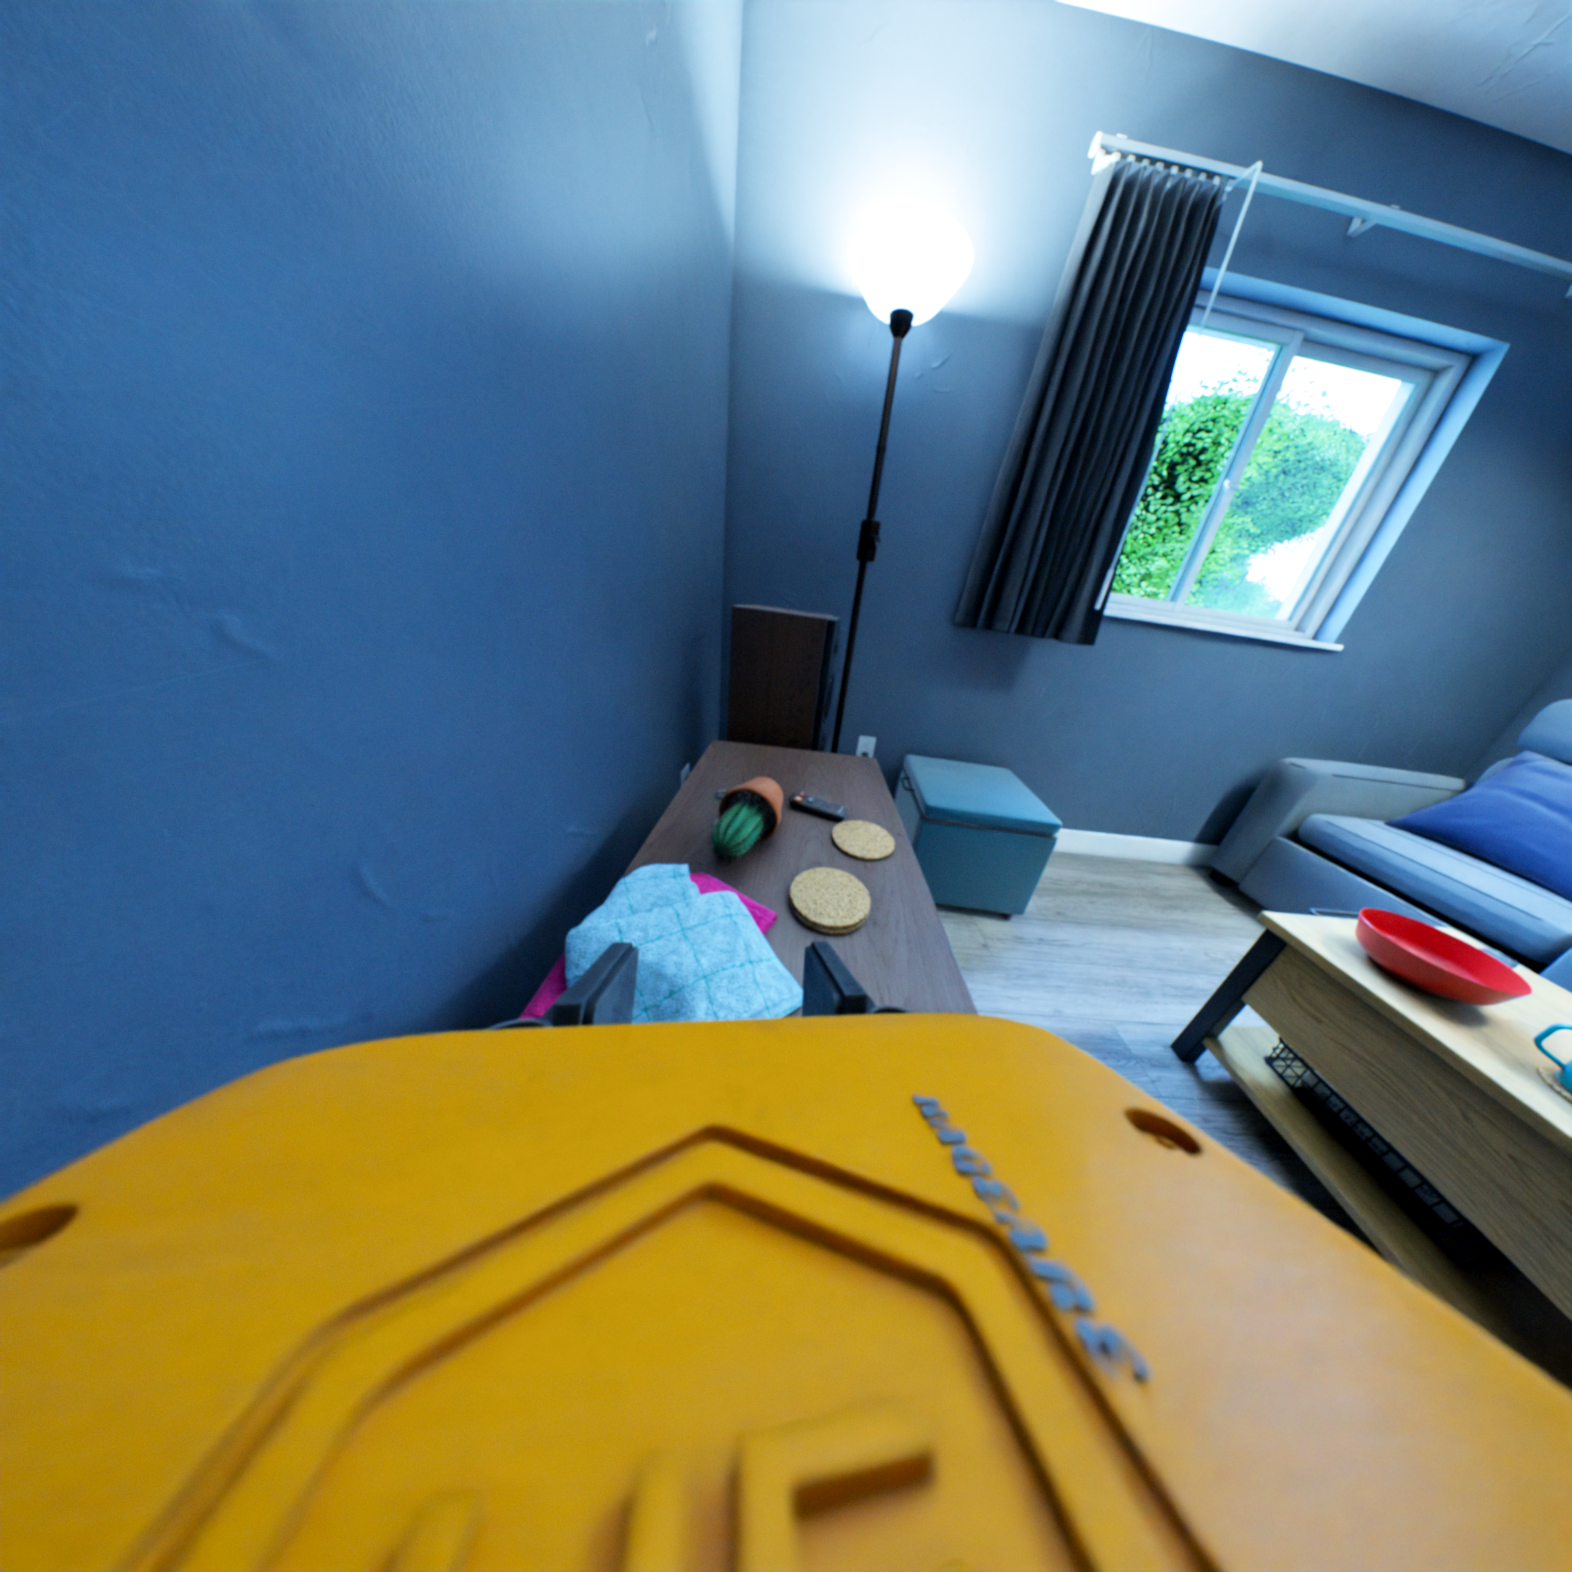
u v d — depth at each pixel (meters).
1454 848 1.248
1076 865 1.720
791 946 0.406
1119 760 1.631
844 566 1.333
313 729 0.243
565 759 0.528
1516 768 1.215
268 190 0.189
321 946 0.260
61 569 0.149
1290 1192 0.738
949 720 1.561
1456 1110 0.557
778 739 1.005
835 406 1.153
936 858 1.255
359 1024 0.290
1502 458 1.181
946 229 0.802
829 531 1.290
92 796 0.163
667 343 0.690
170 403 0.170
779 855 0.544
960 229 0.807
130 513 0.164
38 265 0.133
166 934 0.189
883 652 1.452
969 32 0.855
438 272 0.282
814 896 0.461
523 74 0.325
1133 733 1.581
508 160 0.325
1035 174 0.952
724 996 0.310
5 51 0.117
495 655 0.386
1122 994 1.124
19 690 0.143
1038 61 0.873
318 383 0.223
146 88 0.148
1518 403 1.122
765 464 1.214
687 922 0.350
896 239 0.819
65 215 0.136
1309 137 0.912
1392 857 1.206
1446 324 1.053
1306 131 0.908
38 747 0.148
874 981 0.380
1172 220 0.896
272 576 0.215
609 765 0.660
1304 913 1.361
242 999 0.221
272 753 0.224
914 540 1.300
